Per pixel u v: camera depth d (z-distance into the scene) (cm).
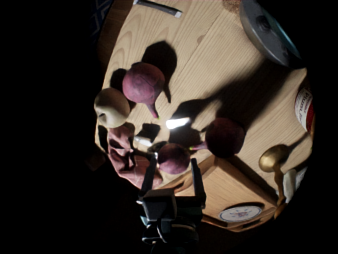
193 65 20.6
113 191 148.6
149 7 17.4
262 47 12.0
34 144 285.4
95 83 135.6
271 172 22.4
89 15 92.0
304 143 16.5
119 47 23.5
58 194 107.9
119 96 25.2
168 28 18.7
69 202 114.5
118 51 24.1
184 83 22.7
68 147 150.9
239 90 19.6
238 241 51.9
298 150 18.0
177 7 16.1
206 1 13.9
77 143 165.4
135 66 19.0
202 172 25.2
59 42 129.9
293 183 16.5
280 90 16.1
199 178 20.3
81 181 130.8
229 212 35.3
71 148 153.4
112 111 23.8
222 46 17.3
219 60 18.6
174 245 8.6
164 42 20.3
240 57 17.0
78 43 116.7
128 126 33.2
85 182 133.4
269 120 19.3
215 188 31.7
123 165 35.3
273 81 16.2
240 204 32.2
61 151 138.1
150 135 29.6
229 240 61.5
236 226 37.0
